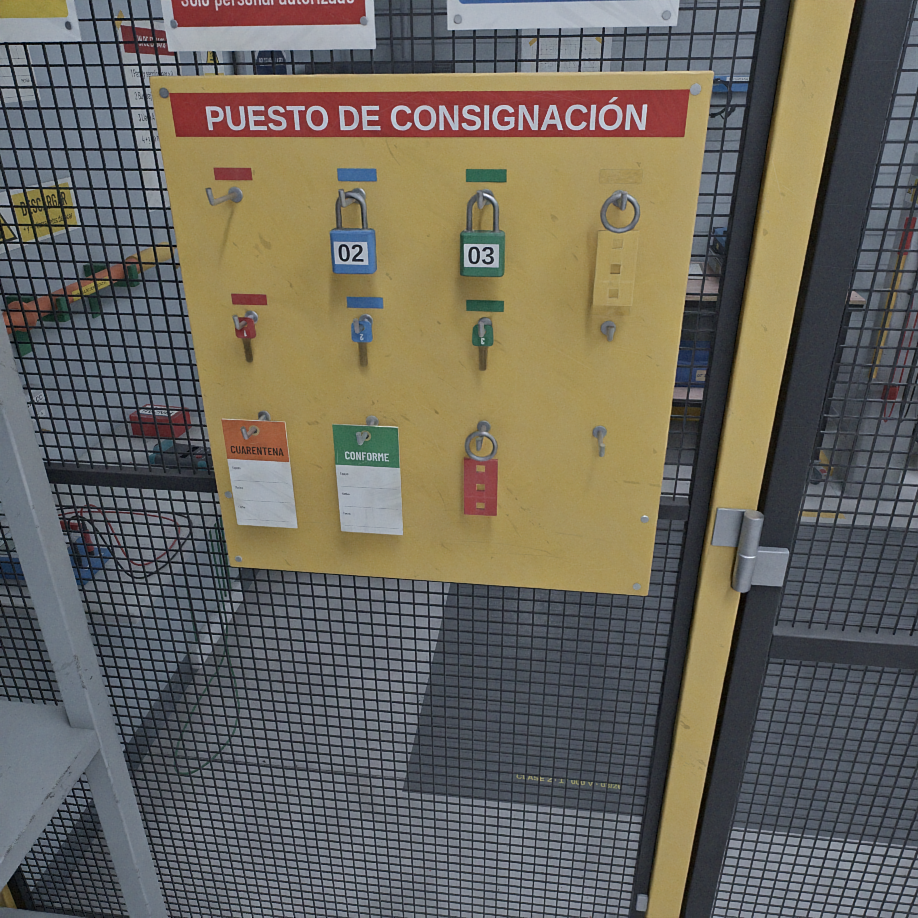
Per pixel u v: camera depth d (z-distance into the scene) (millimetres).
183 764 2027
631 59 733
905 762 2007
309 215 809
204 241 837
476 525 951
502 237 752
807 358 816
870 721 2132
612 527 927
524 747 2061
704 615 971
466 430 896
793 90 705
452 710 2182
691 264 3518
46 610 861
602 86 720
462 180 774
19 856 812
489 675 2306
